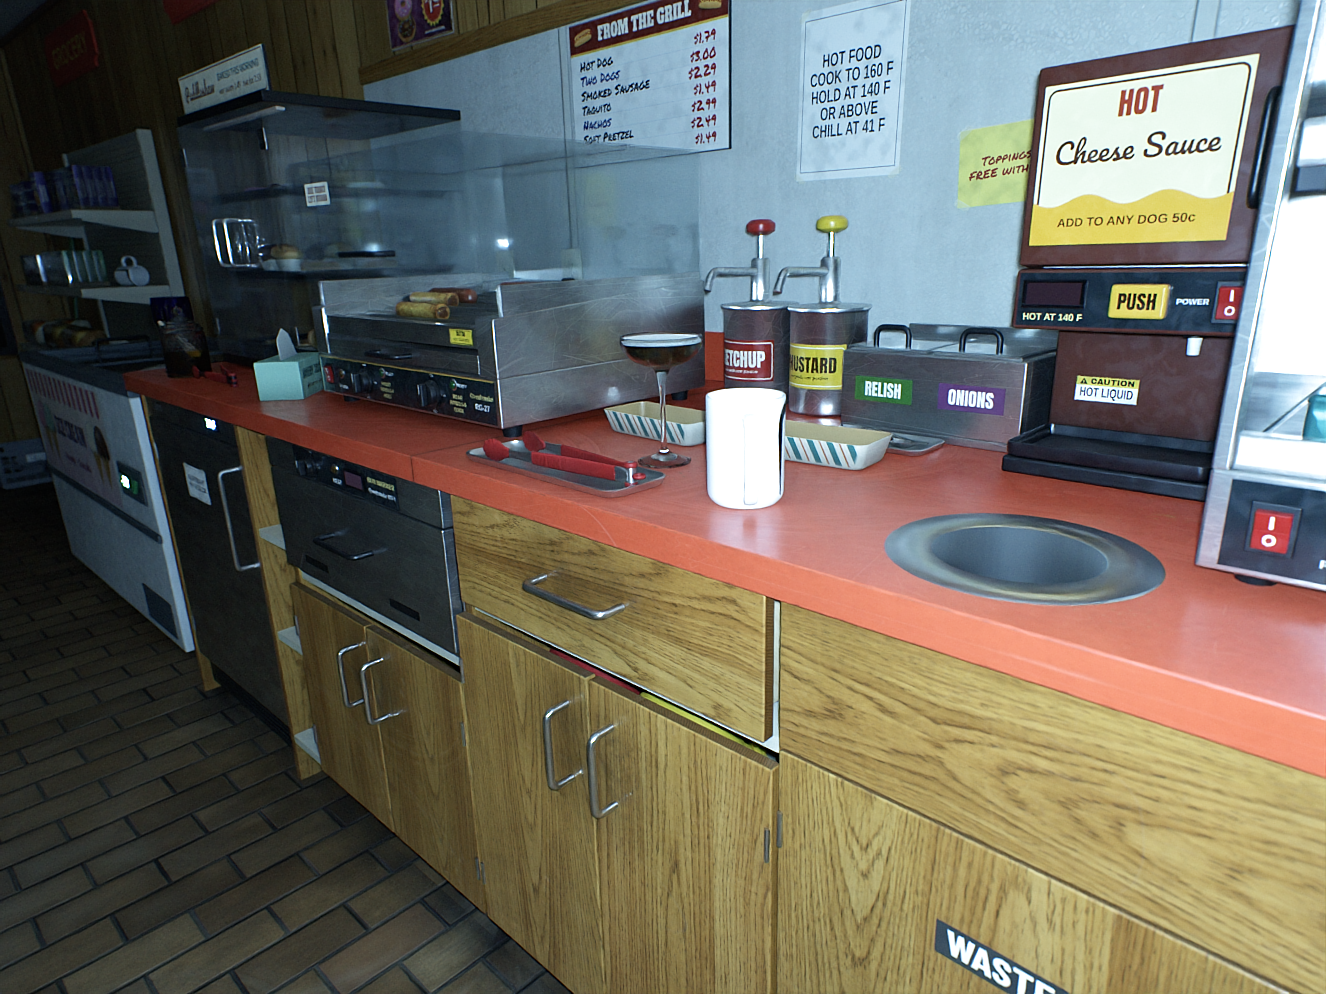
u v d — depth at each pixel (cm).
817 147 146.1
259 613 191.8
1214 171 79.9
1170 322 85.1
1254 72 76.3
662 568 88.7
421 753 142.6
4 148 498.0
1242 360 62.6
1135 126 83.4
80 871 171.7
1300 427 75.6
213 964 148.1
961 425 113.3
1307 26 56.1
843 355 123.4
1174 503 88.1
